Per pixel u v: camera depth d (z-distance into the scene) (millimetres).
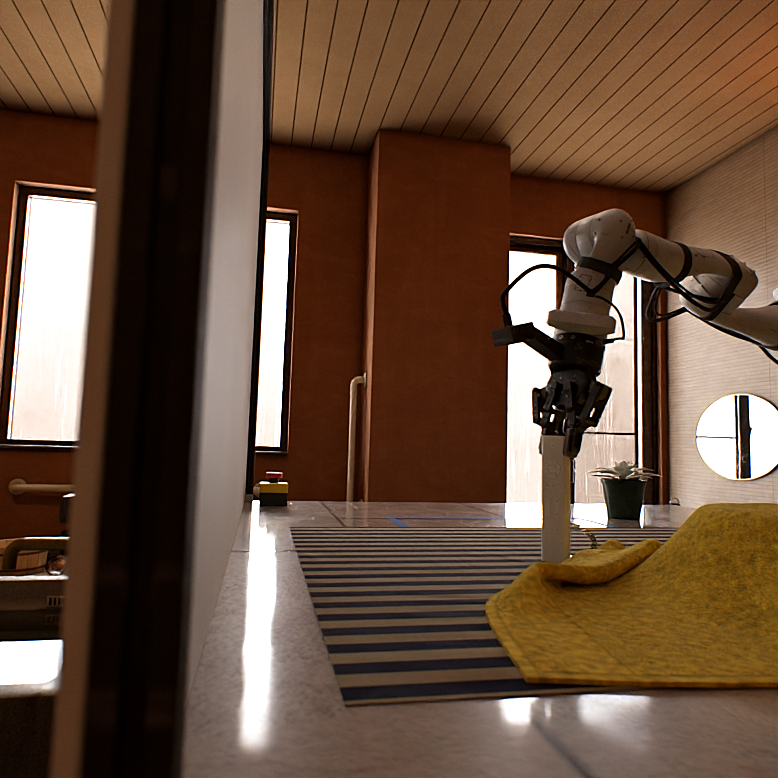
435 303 2900
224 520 664
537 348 858
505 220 3012
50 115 2878
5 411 2793
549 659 444
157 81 150
